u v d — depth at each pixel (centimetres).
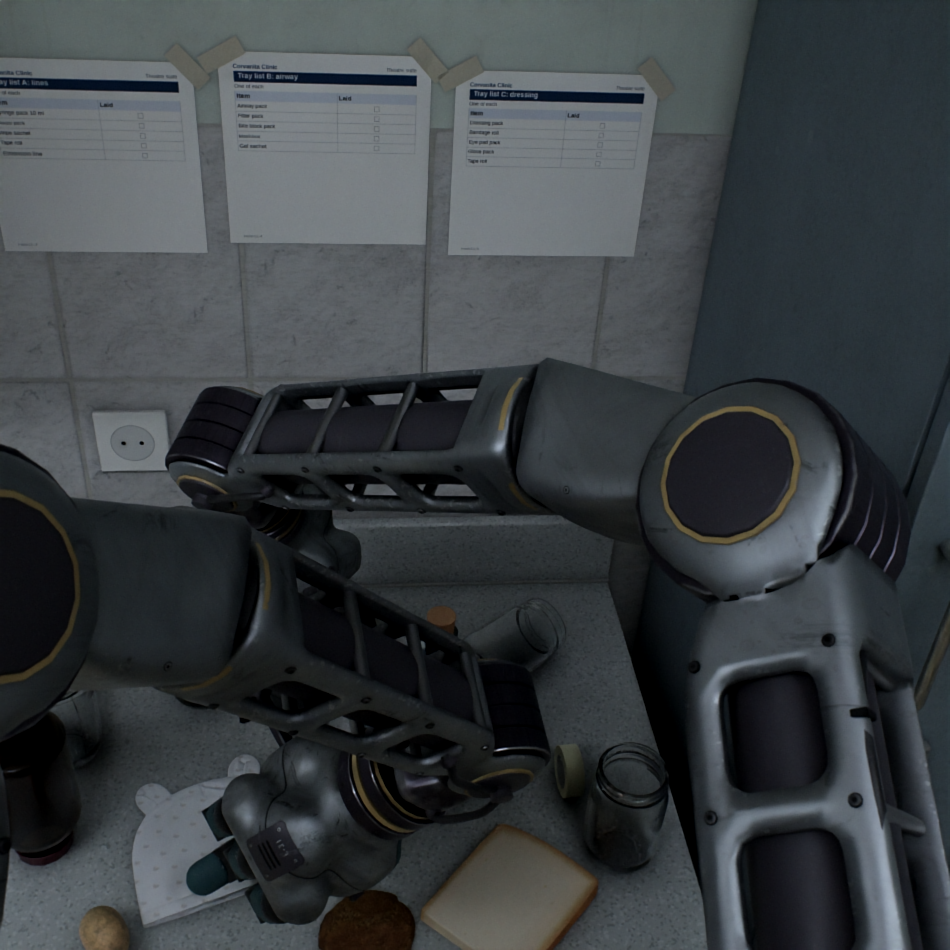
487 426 64.6
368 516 143.3
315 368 130.1
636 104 115.7
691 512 52.6
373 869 82.8
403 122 114.4
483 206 120.5
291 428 77.6
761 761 48.8
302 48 109.6
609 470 58.4
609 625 143.1
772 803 46.5
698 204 123.0
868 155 87.7
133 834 113.9
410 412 71.4
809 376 99.2
